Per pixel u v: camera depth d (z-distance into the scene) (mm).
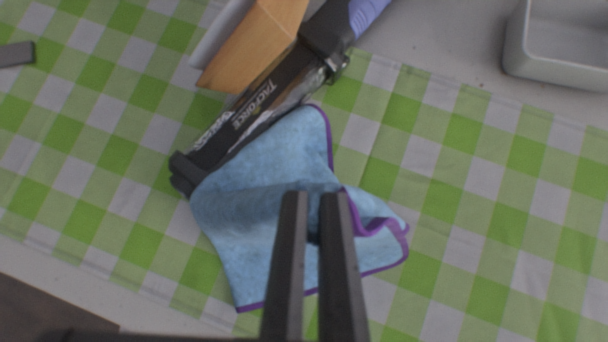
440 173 291
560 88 304
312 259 269
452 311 269
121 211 292
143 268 282
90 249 287
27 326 1038
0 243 291
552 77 289
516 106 301
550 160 290
